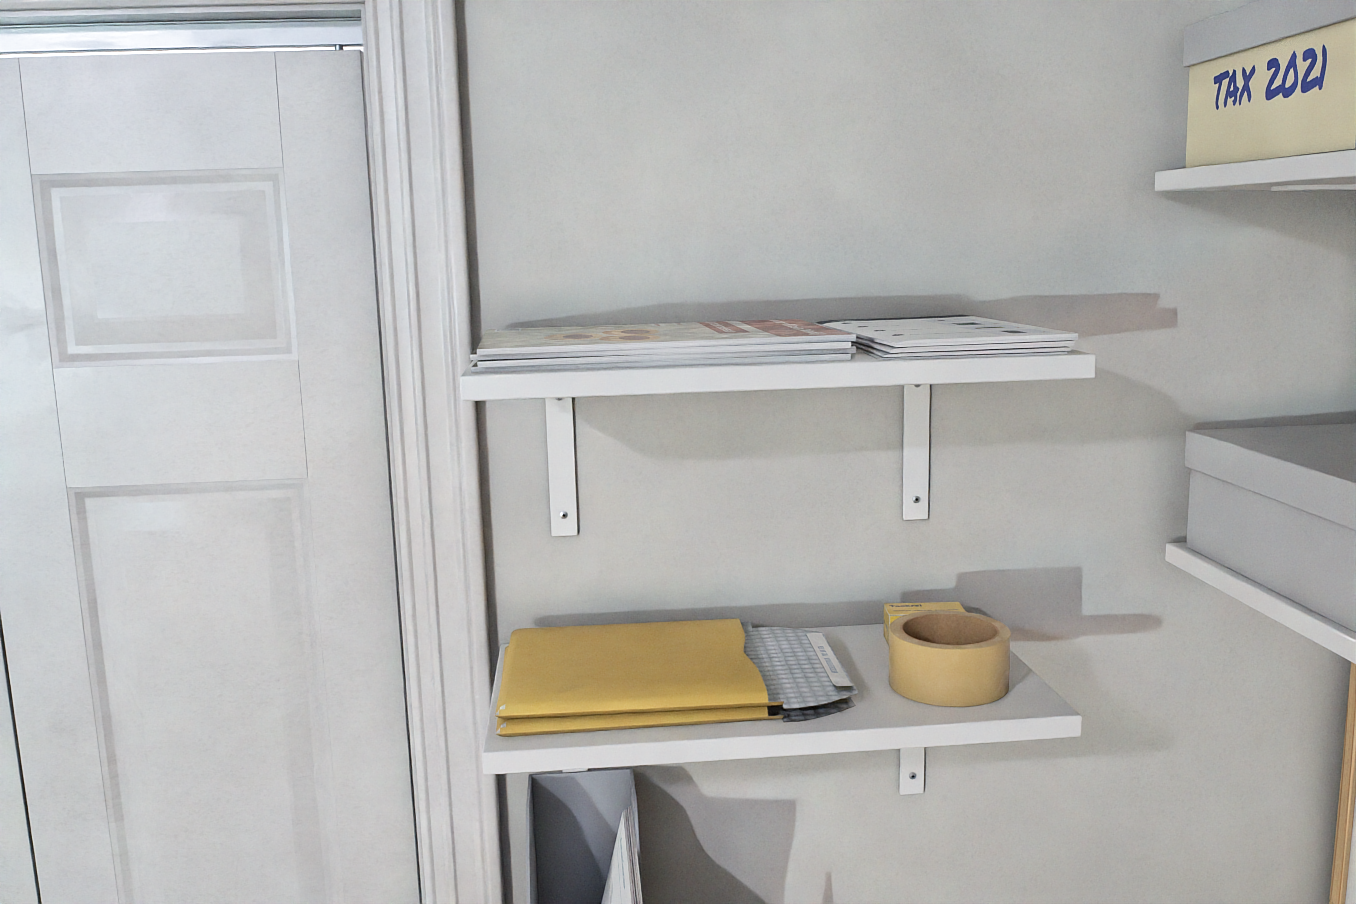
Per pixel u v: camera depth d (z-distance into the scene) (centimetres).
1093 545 113.4
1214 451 104.0
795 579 111.3
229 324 106.0
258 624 110.7
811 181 105.0
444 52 98.6
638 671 94.8
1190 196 108.2
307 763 114.0
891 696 94.9
